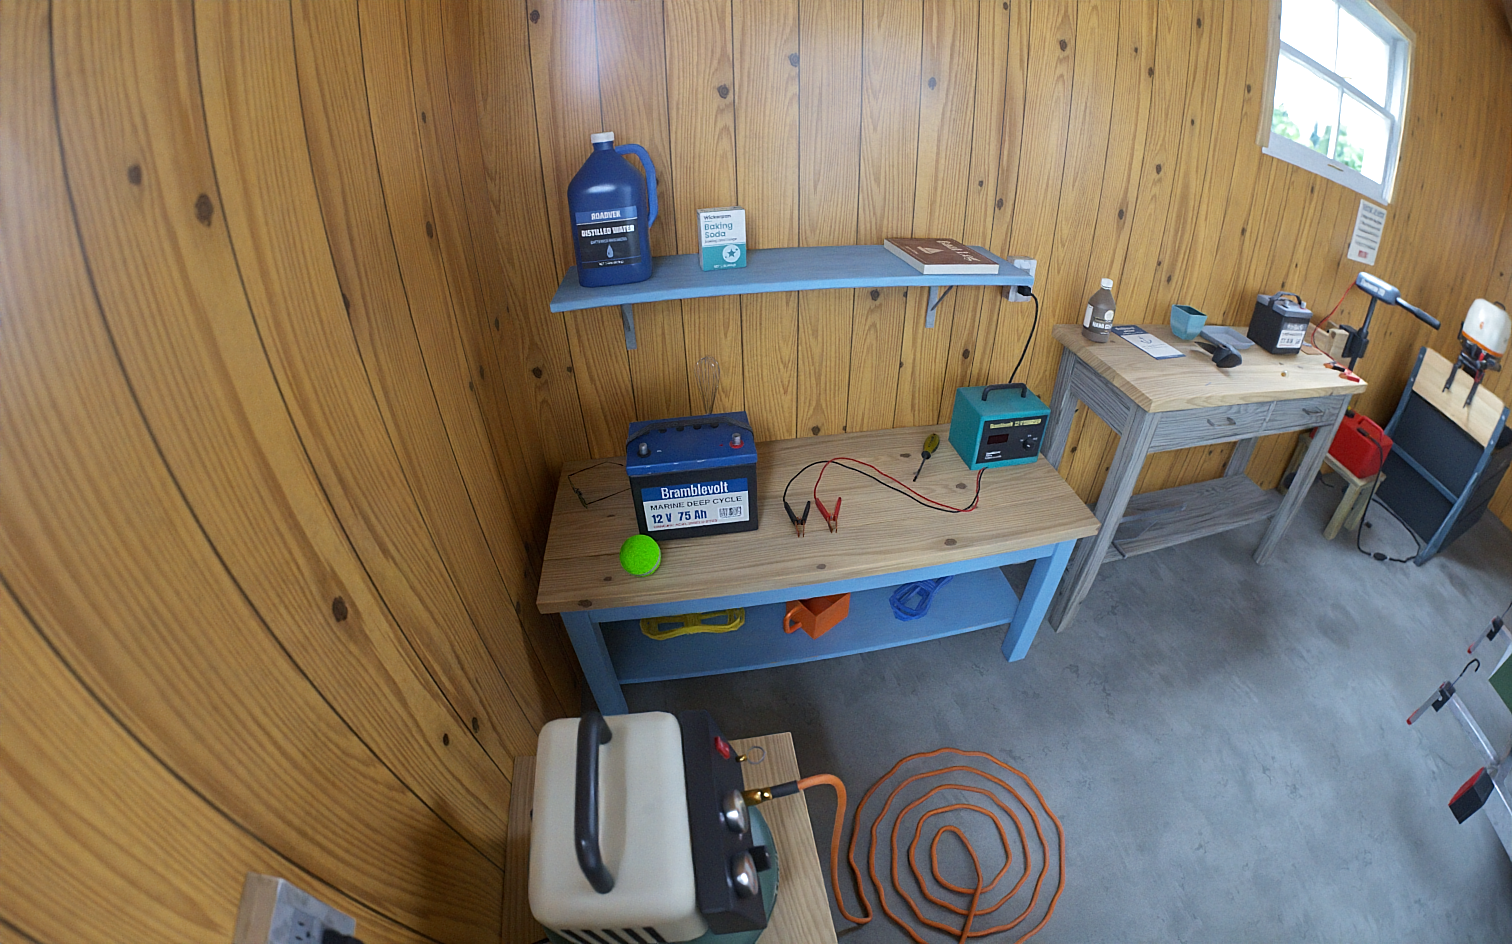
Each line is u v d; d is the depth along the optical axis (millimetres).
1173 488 1856
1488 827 590
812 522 1288
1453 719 979
